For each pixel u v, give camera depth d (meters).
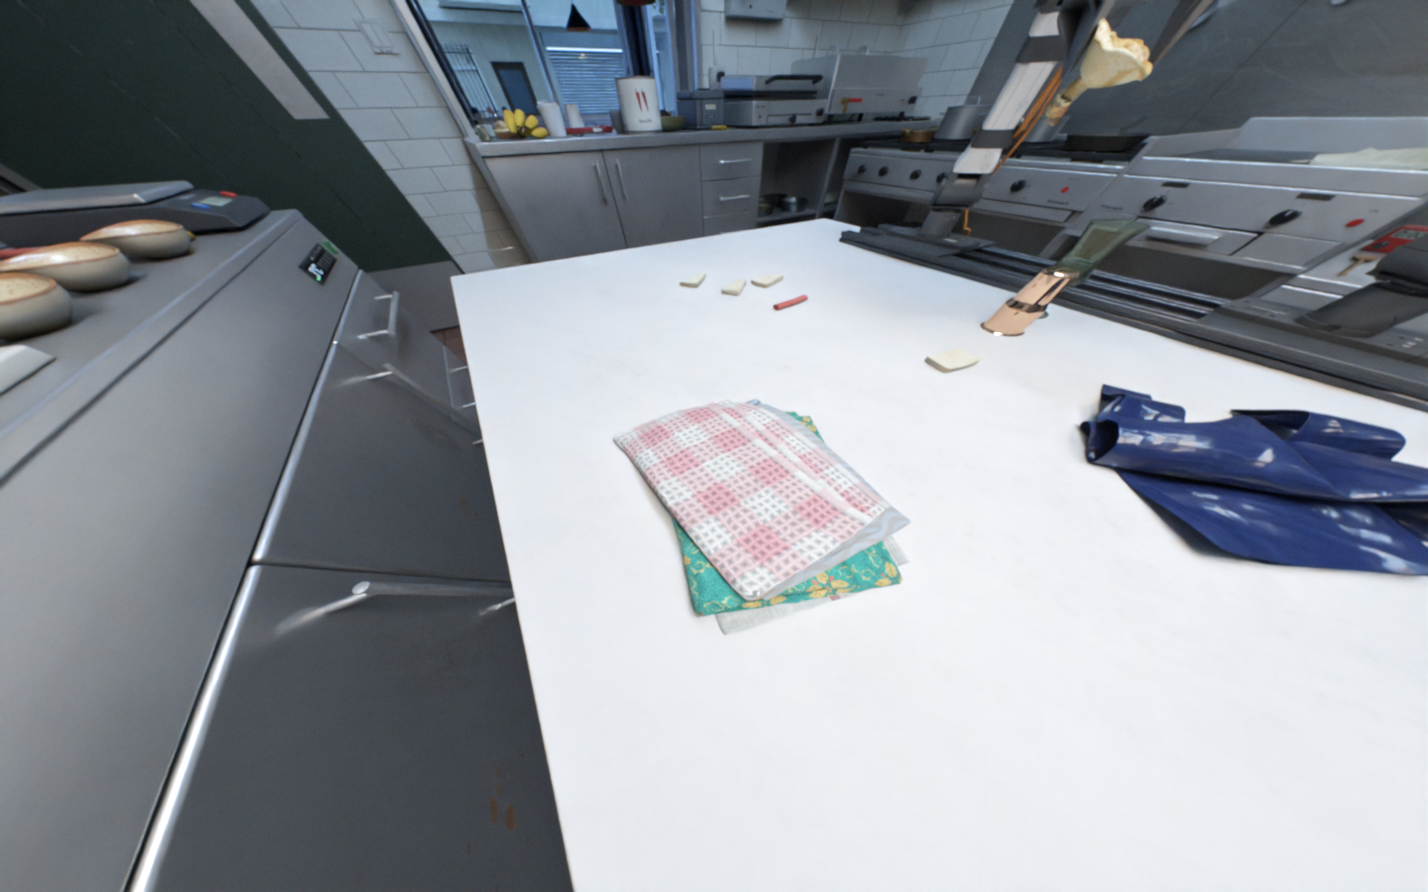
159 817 0.150
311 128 1.110
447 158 1.382
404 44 1.121
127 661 0.165
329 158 1.177
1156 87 1.225
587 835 0.154
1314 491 0.236
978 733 0.176
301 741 0.203
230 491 0.248
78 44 0.852
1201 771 0.165
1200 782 0.162
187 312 0.297
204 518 0.225
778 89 1.364
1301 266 0.844
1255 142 1.089
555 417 0.368
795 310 0.552
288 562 0.257
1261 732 0.174
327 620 0.255
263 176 1.146
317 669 0.232
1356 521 0.238
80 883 0.127
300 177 1.183
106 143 0.975
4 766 0.127
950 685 0.191
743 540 0.225
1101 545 0.250
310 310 0.464
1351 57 0.956
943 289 0.602
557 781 0.167
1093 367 0.416
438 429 0.597
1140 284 0.536
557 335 0.506
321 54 1.070
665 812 0.159
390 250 1.456
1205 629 0.209
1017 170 1.172
